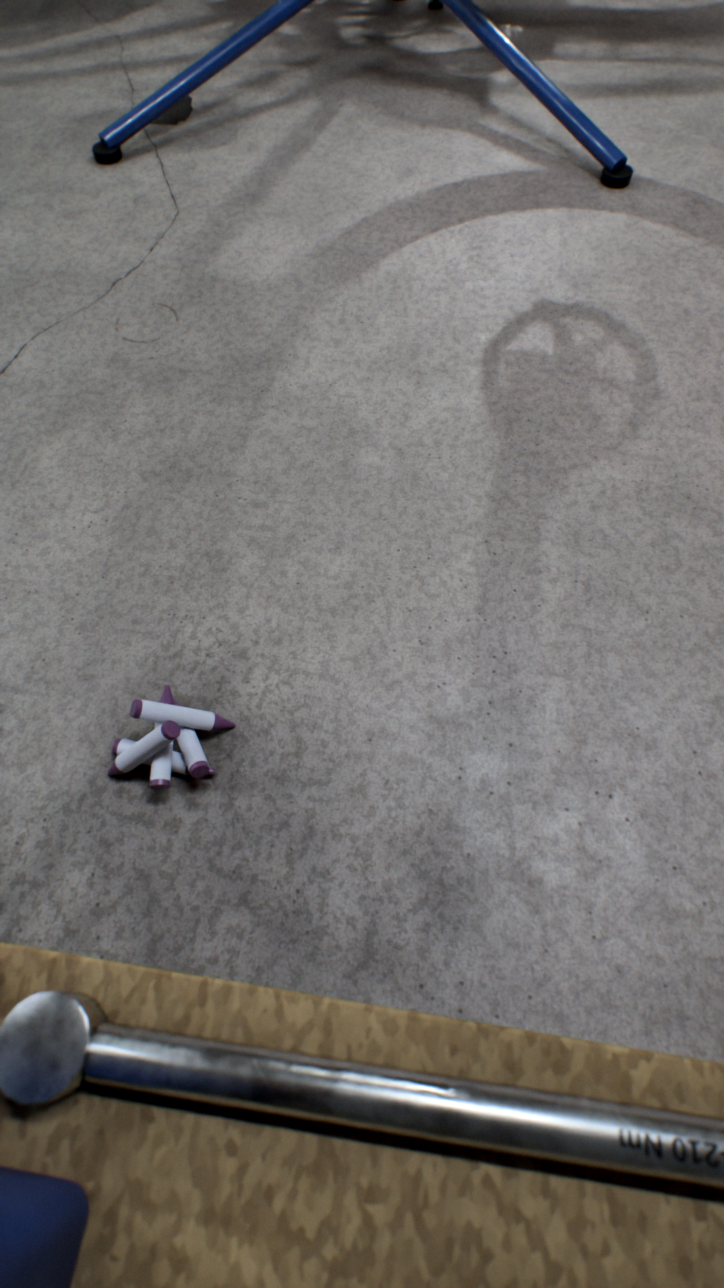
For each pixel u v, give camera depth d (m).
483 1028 0.298
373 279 0.934
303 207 1.034
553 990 0.485
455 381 0.822
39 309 0.920
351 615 0.654
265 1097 0.267
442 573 0.676
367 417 0.794
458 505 0.721
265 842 0.545
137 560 0.696
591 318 0.876
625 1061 0.290
